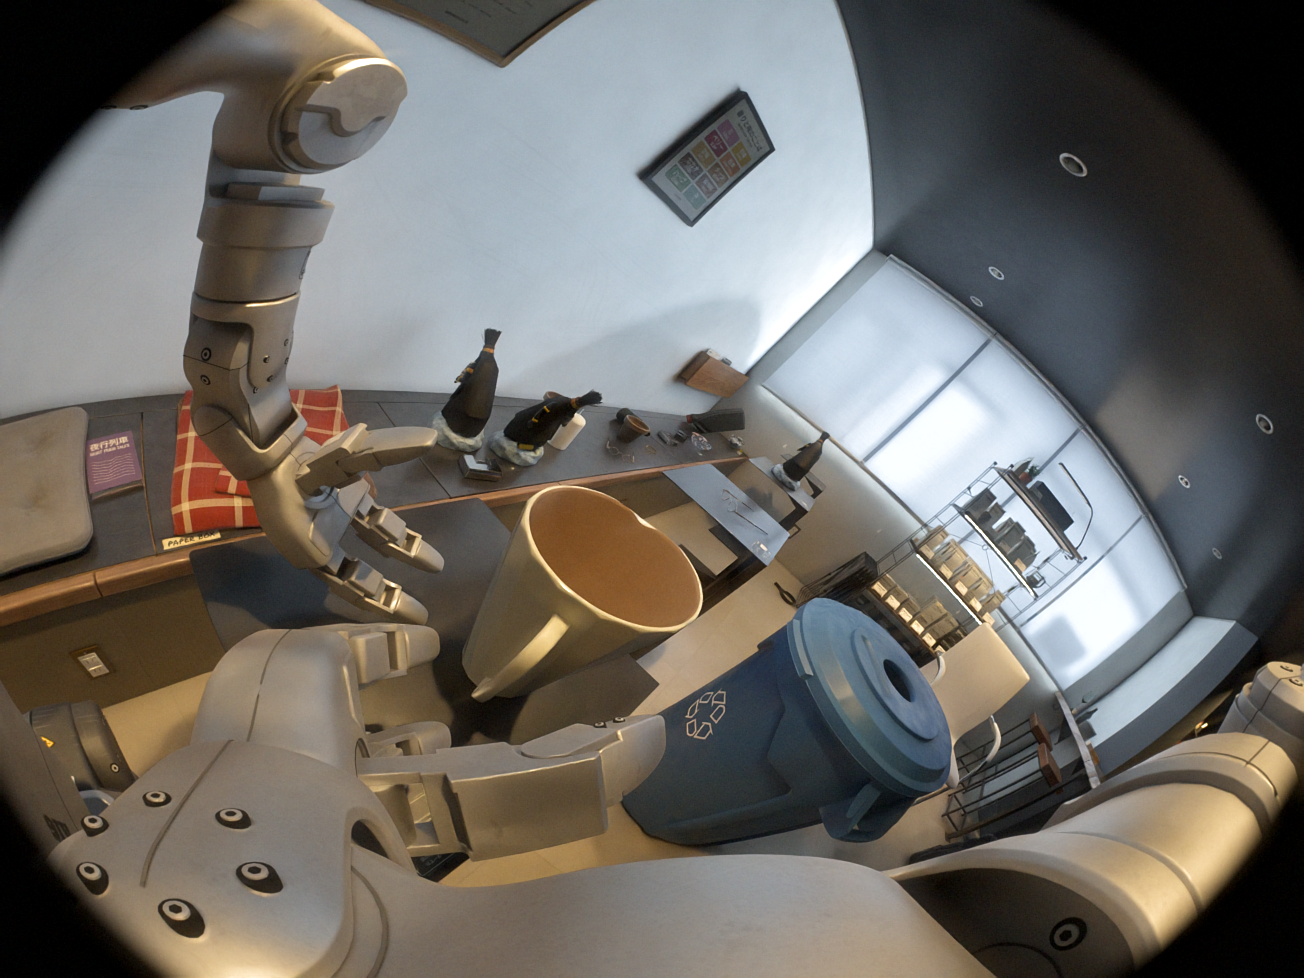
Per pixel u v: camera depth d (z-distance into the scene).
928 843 1.376
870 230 2.011
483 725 0.311
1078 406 1.794
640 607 0.337
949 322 2.168
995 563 2.336
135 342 0.348
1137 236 0.457
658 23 0.371
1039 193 0.697
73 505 0.226
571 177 0.764
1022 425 2.094
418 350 0.970
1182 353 0.637
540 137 0.605
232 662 0.065
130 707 0.357
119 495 0.327
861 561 2.575
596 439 1.589
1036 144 0.480
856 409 2.593
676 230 1.175
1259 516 0.498
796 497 1.768
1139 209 0.354
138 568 0.309
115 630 0.300
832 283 2.441
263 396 0.167
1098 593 1.955
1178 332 0.590
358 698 0.103
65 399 0.254
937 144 0.850
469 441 1.005
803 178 1.222
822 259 2.018
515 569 0.250
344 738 0.065
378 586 0.264
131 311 0.299
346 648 0.106
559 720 0.359
